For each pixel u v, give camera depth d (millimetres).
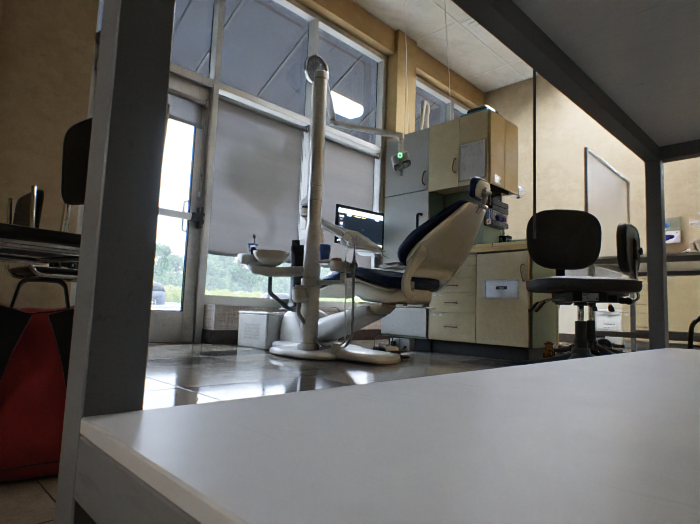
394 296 2867
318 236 2973
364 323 3106
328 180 4963
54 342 873
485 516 190
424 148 3895
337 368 2498
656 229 1456
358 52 5604
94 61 3326
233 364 2503
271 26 4958
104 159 346
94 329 335
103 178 344
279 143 4527
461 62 6241
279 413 359
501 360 3266
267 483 217
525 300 3143
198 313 3793
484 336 3362
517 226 6489
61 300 2960
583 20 861
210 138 3938
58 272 2404
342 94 6120
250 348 3466
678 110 1214
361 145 5284
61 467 347
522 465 256
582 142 5988
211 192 3923
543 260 2420
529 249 2436
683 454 289
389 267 3574
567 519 190
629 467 260
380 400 426
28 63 2891
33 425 809
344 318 3059
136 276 356
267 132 4432
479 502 204
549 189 6227
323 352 2856
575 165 6021
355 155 5274
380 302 2970
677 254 3324
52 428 823
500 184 3553
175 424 315
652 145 1413
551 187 6210
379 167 5480
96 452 297
